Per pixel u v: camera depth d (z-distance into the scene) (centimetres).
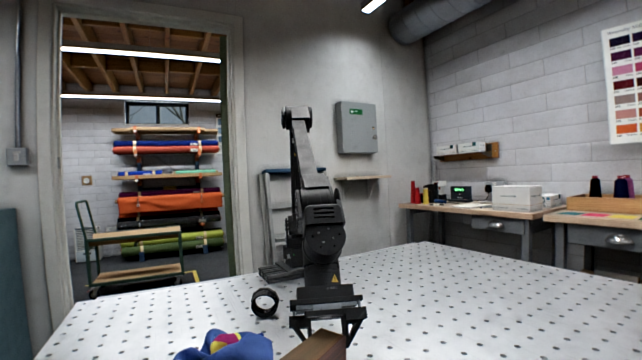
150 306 81.1
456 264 108.4
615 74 130.3
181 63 373.9
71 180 410.4
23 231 130.5
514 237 193.3
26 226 131.2
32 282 131.7
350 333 42.2
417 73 251.7
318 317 42.8
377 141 220.4
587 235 118.4
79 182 415.2
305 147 67.5
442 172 247.2
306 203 50.5
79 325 68.4
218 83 434.2
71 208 409.9
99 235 294.1
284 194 195.3
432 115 253.1
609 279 79.5
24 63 130.3
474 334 59.5
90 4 142.2
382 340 60.6
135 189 452.1
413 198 222.7
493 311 68.8
